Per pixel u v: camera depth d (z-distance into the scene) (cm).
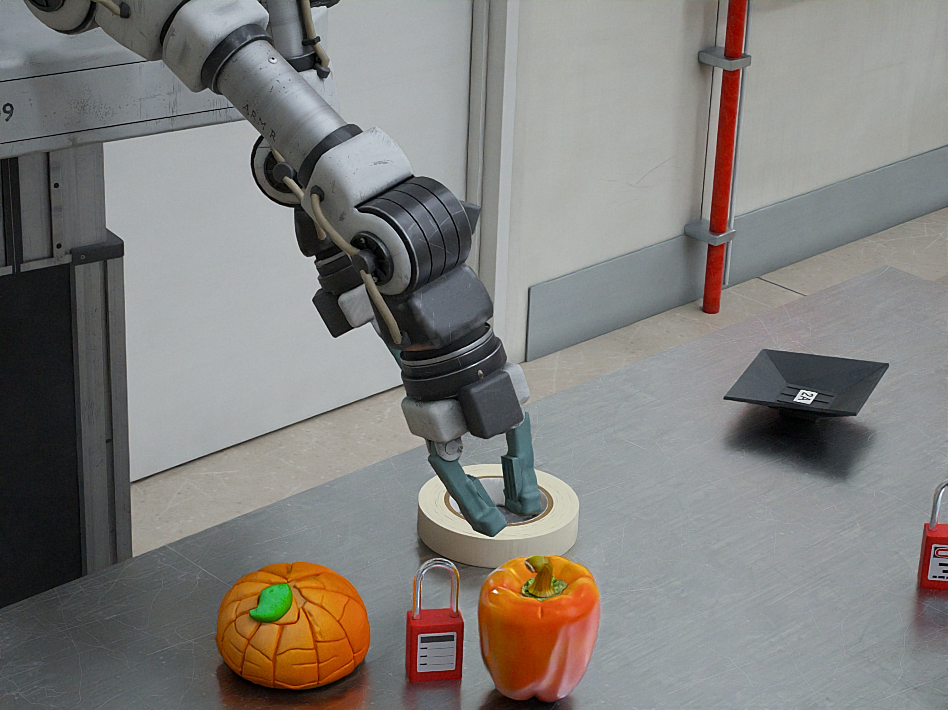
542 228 401.0
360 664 154.2
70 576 220.9
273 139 143.4
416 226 138.4
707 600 164.0
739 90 429.1
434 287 141.1
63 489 216.7
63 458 215.4
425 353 141.5
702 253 436.6
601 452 185.9
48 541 217.9
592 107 400.0
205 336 359.6
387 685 151.9
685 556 170.0
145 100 177.1
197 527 347.1
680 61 413.5
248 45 144.1
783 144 445.0
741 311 435.7
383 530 172.0
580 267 412.3
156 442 359.5
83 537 219.9
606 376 200.0
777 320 213.4
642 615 161.7
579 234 409.0
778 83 437.2
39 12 151.1
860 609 163.6
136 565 165.7
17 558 216.6
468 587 164.5
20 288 206.0
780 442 188.9
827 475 183.5
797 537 173.5
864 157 467.0
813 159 454.1
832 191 461.6
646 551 170.5
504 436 188.0
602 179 408.5
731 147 420.3
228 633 150.6
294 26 161.4
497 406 141.2
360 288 164.9
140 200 341.1
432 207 139.6
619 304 423.2
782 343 208.3
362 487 178.5
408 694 150.9
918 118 476.8
